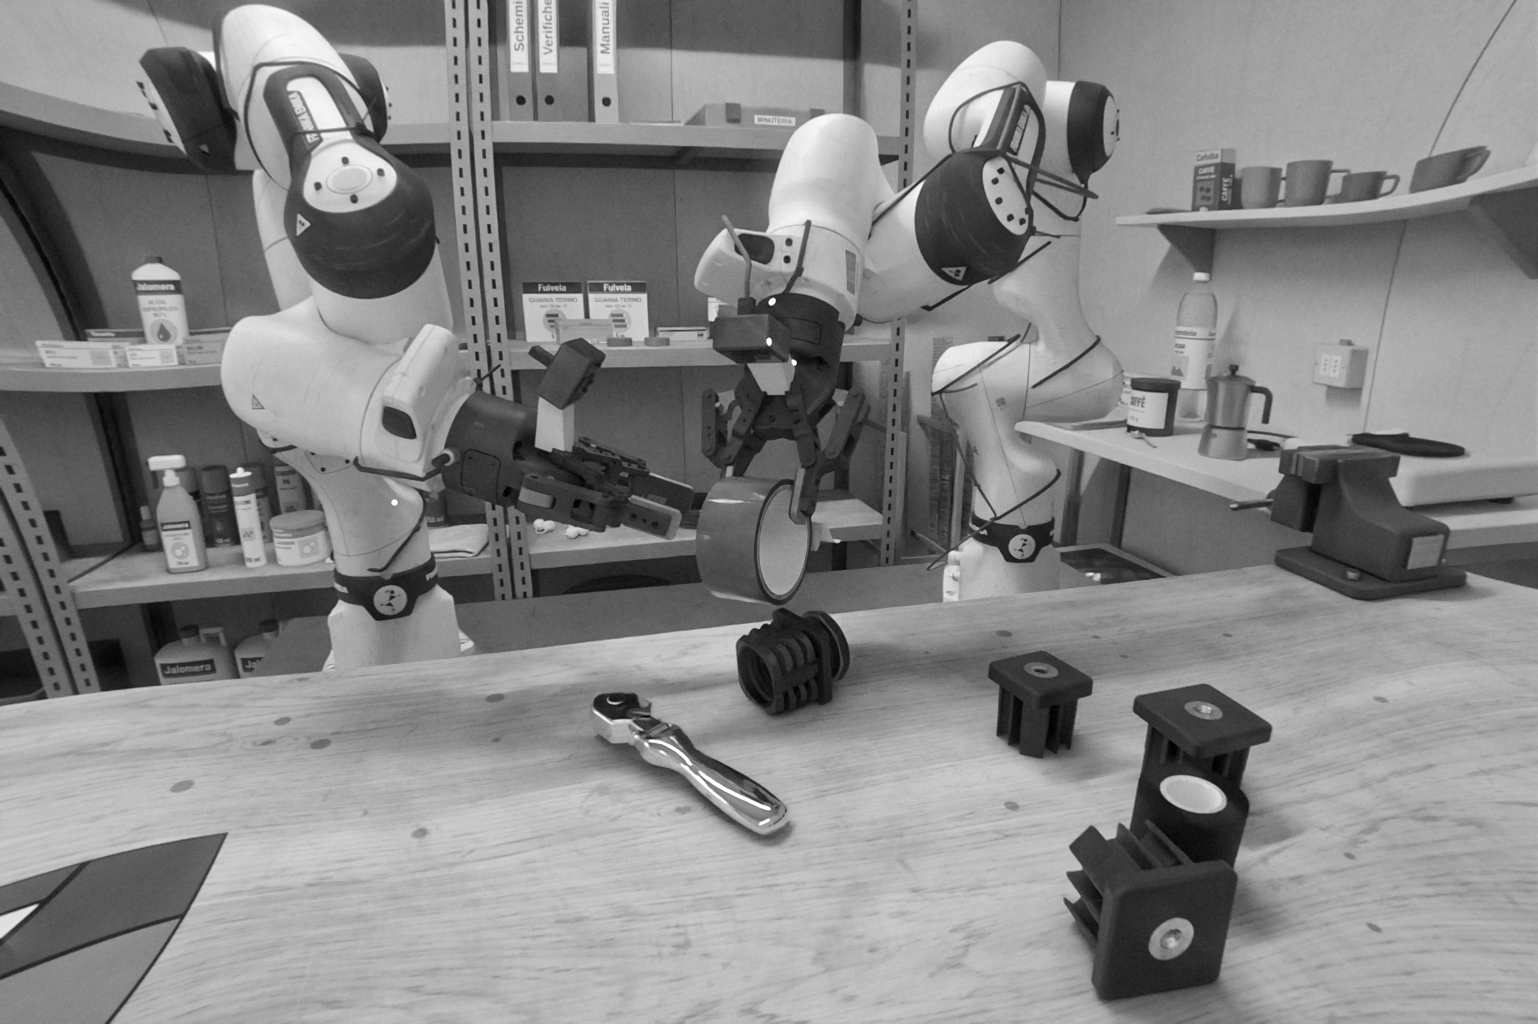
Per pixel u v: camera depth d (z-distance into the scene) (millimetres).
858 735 540
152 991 337
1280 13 1575
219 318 1918
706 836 443
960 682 612
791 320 592
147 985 340
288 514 1849
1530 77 1259
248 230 1880
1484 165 1282
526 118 1690
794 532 611
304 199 495
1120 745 528
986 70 782
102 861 412
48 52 1722
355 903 387
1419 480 1035
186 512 1728
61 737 528
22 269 1796
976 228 600
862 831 447
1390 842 423
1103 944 328
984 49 825
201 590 1722
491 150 1635
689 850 432
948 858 425
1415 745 514
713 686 606
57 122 1440
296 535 1786
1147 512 2134
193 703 571
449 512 2213
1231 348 1805
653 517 544
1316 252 1545
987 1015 329
